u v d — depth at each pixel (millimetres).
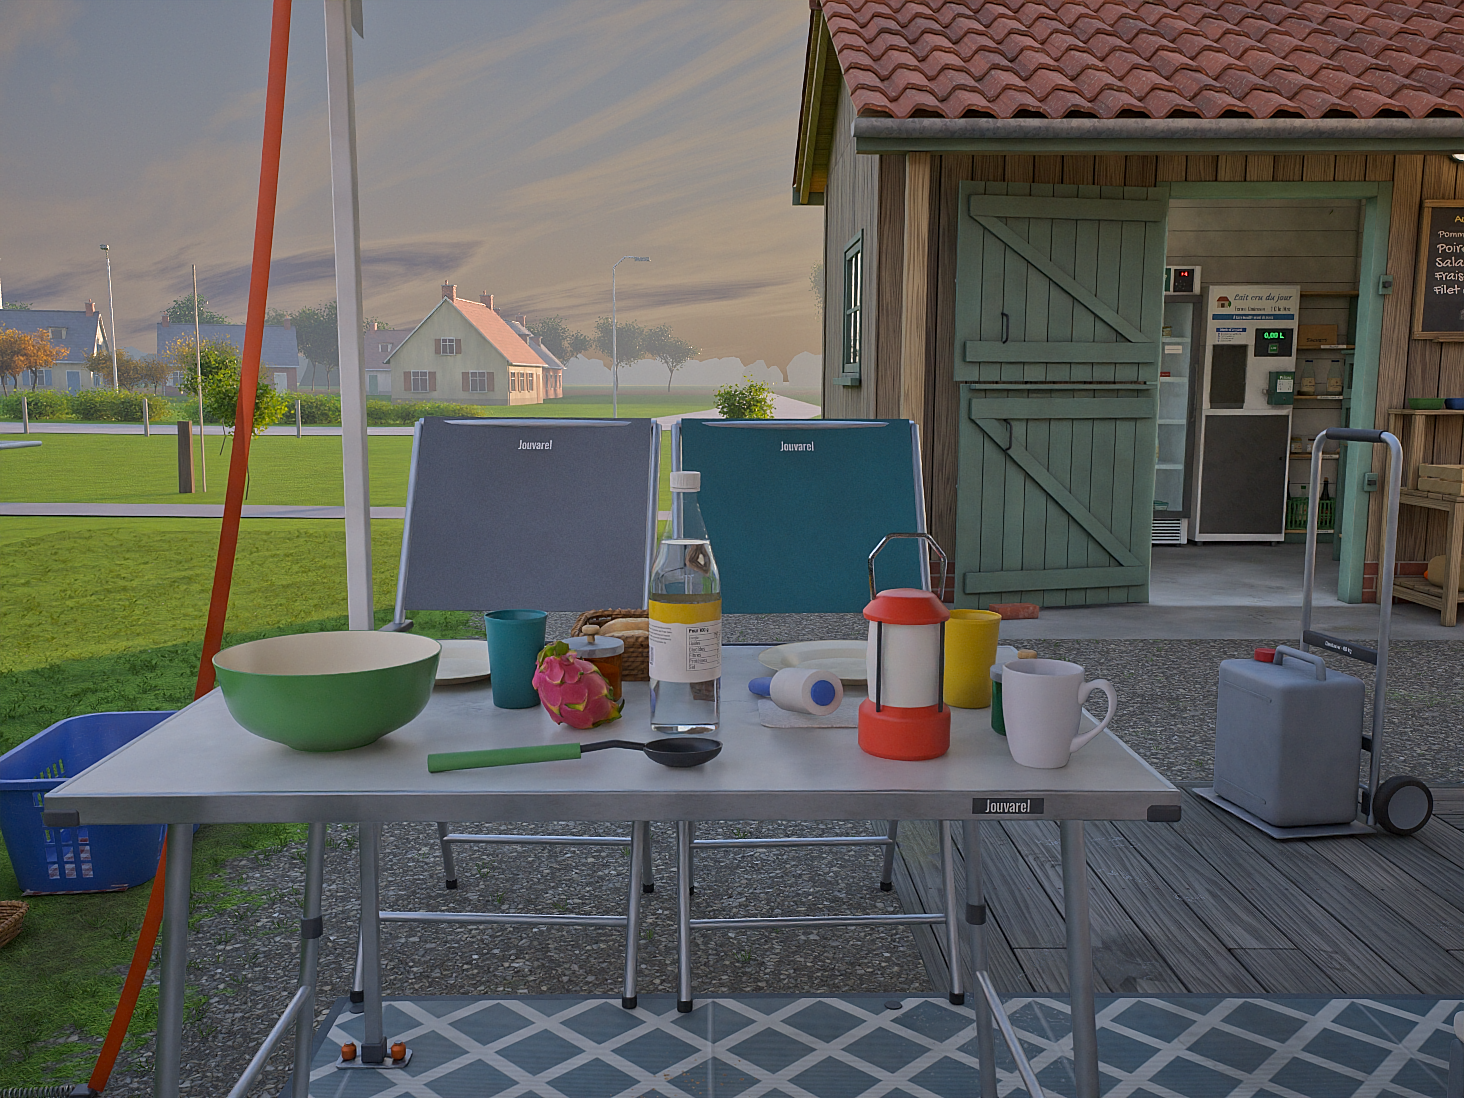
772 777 1311
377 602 6468
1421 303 6372
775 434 2646
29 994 2378
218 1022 2270
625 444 2637
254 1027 2252
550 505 2620
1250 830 3258
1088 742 1445
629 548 2569
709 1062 2130
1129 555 6395
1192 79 5715
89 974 2455
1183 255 9100
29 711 4372
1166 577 7429
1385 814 3201
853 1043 2193
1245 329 8629
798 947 2567
